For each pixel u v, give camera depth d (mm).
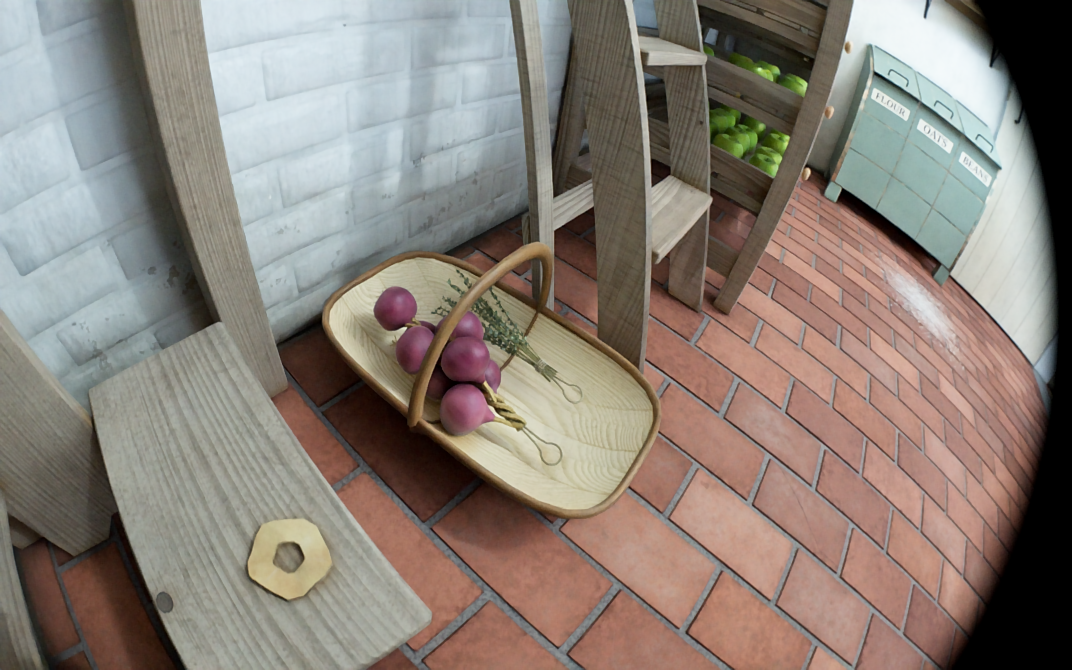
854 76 1175
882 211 1126
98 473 378
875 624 275
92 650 324
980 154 566
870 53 951
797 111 506
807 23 405
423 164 693
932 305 839
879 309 804
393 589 260
